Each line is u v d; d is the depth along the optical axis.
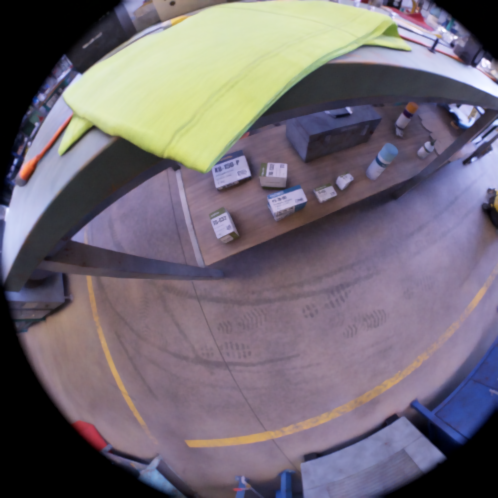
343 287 0.854
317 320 0.819
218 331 0.813
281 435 0.642
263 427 0.662
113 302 0.840
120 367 0.728
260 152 0.799
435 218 0.931
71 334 0.753
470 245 0.875
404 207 0.951
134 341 0.783
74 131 0.055
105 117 0.050
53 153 0.061
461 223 0.918
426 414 0.483
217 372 0.755
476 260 0.845
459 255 0.863
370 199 0.965
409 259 0.875
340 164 0.776
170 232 0.943
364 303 0.830
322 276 0.871
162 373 0.740
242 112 0.058
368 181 0.753
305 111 0.132
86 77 0.065
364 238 0.911
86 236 0.958
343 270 0.875
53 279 0.680
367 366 0.742
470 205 0.952
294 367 0.761
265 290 0.861
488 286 0.786
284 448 0.609
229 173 0.743
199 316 0.831
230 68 0.053
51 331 0.730
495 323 0.696
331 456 0.498
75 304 0.822
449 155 0.494
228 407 0.698
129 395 0.673
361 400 0.687
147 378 0.724
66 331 0.754
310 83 0.073
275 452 0.599
